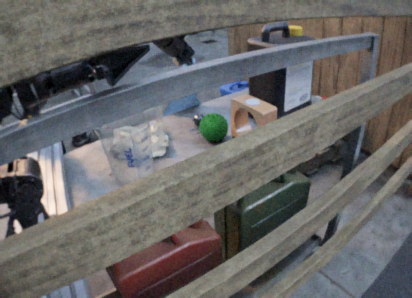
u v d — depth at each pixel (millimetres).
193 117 838
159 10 264
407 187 1647
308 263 917
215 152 427
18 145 325
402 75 729
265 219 979
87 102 364
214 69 462
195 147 756
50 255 304
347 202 826
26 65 212
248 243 998
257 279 1119
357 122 634
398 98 773
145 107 420
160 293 821
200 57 4254
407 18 1324
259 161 462
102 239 342
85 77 380
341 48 652
